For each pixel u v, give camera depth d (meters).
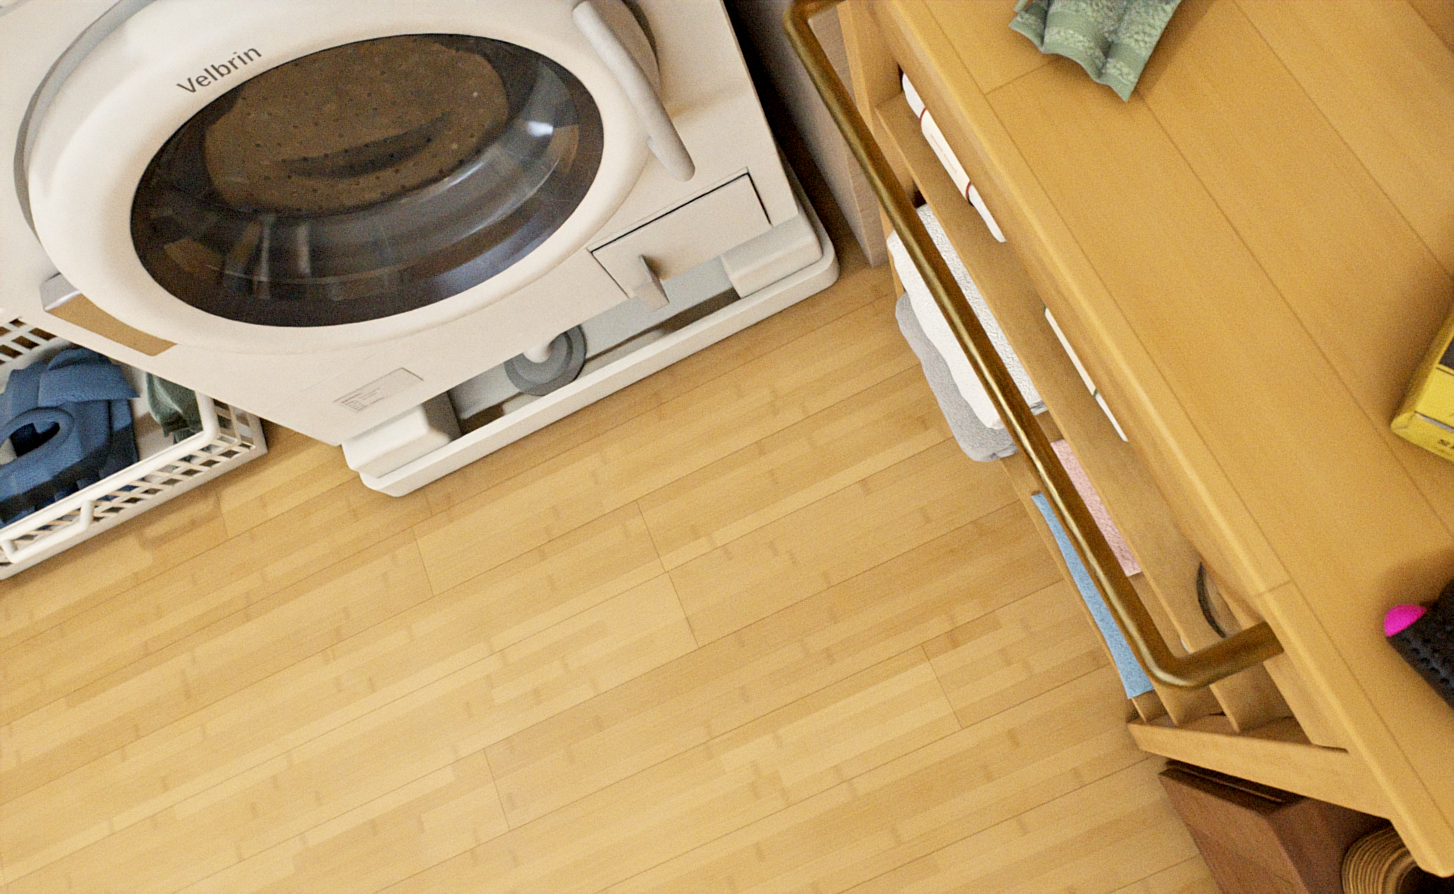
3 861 1.388
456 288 1.015
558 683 1.288
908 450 1.274
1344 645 0.395
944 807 1.152
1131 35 0.474
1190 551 0.683
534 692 1.292
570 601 1.315
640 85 0.744
